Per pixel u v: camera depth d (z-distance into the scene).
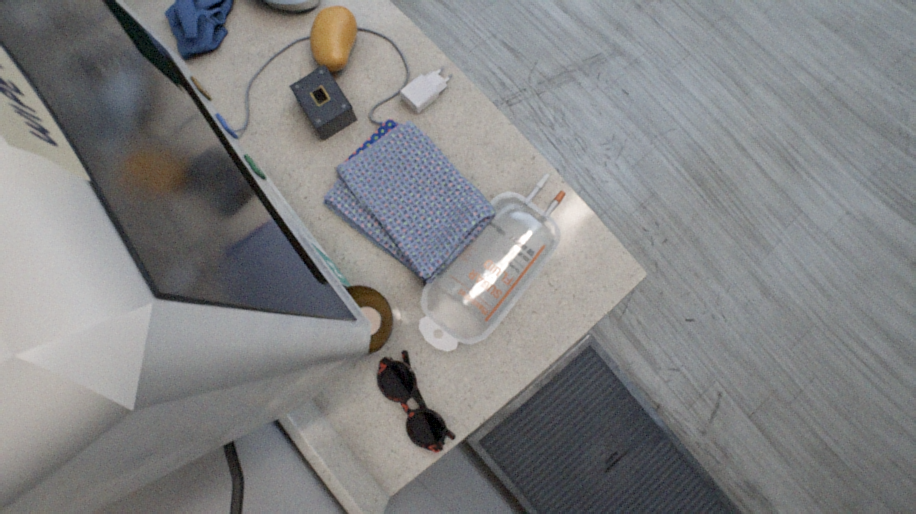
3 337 0.058
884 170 1.574
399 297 0.582
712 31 1.713
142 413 0.073
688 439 1.378
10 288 0.062
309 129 0.634
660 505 1.285
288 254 0.202
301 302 0.163
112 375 0.067
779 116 1.627
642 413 1.349
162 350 0.076
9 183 0.070
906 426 1.378
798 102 1.640
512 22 1.720
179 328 0.081
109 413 0.067
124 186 0.089
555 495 1.300
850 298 1.470
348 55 0.630
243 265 0.131
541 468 1.317
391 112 0.638
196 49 0.648
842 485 1.340
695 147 1.599
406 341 0.569
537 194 0.609
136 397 0.070
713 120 1.623
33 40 0.100
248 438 0.393
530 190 0.611
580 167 1.584
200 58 0.666
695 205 1.550
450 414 0.549
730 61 1.681
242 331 0.109
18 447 0.063
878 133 1.608
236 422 0.153
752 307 1.469
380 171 0.593
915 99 1.637
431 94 0.618
